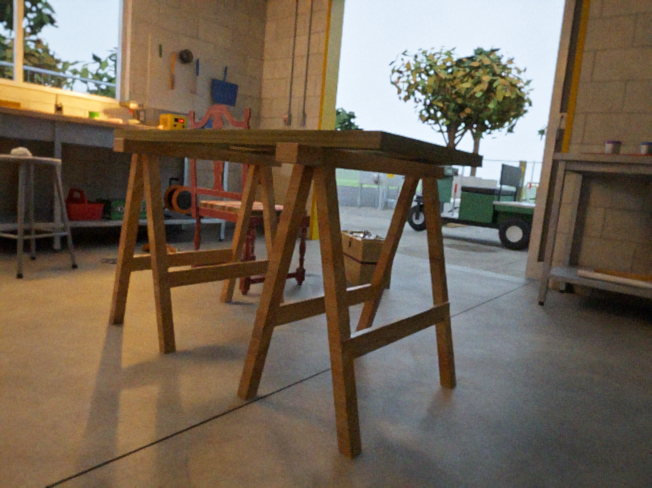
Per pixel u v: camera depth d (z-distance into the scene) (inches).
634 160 92.84
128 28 150.66
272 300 48.23
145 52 154.86
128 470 37.98
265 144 47.29
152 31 155.54
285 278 48.43
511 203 203.23
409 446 45.17
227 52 180.08
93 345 62.62
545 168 135.11
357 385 57.67
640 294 94.45
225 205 98.13
